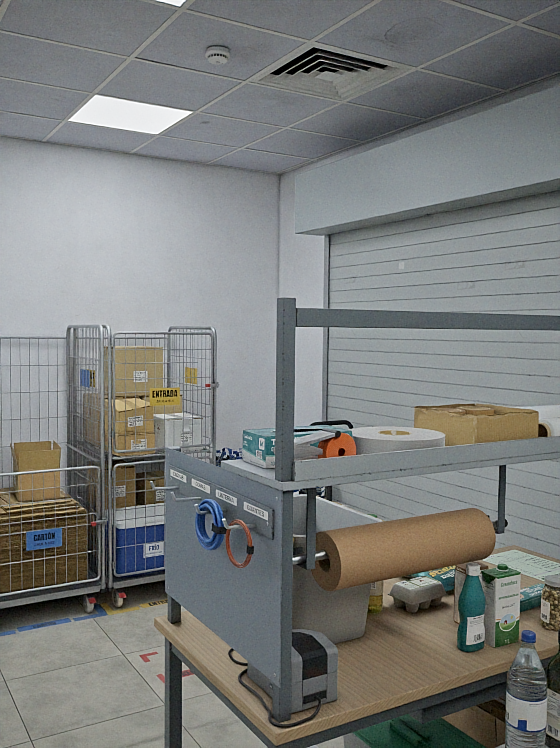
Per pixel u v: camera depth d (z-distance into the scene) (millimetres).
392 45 3179
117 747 3013
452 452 1737
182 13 2885
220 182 5548
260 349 5811
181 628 2027
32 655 3852
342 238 4913
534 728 1616
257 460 1681
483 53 3259
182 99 3956
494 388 3783
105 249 5128
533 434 1932
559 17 2880
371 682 1726
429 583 2208
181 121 4363
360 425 4785
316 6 2805
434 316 1703
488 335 3810
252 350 5774
